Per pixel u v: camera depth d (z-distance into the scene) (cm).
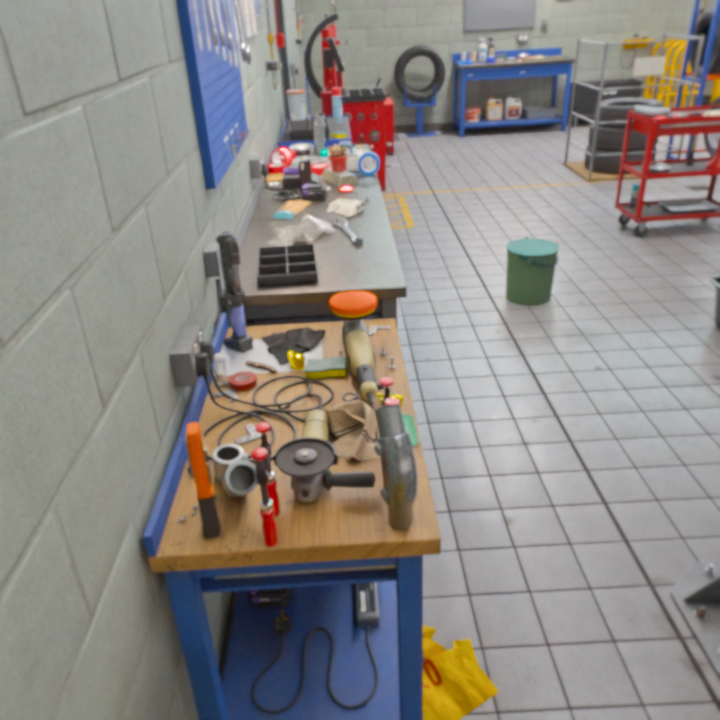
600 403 310.7
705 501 249.3
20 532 80.3
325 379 176.8
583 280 443.7
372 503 132.2
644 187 492.0
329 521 128.2
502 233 538.6
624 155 522.4
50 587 87.4
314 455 130.3
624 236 518.0
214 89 208.9
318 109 944.7
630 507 247.9
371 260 233.5
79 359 100.2
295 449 133.5
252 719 164.0
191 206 180.7
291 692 169.8
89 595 99.4
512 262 404.5
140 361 129.5
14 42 86.4
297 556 123.4
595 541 233.3
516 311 404.9
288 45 627.8
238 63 265.7
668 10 905.3
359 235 259.1
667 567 221.9
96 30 116.4
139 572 122.1
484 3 888.6
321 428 146.7
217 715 148.4
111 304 115.1
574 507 249.0
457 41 911.2
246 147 295.9
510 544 233.6
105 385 110.1
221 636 188.6
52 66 97.3
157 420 137.9
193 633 136.1
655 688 184.4
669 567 221.8
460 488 261.1
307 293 210.6
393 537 123.6
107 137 118.4
